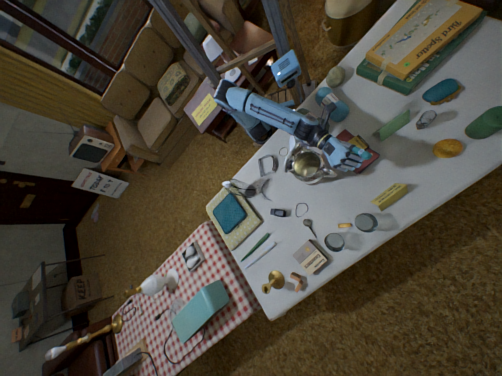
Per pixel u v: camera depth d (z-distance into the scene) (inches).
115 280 110.34
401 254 49.08
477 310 41.60
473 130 24.36
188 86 79.67
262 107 25.81
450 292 43.76
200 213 86.80
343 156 21.20
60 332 103.53
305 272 32.81
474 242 43.26
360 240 29.60
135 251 106.25
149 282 42.18
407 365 45.42
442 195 25.94
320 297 56.33
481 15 25.56
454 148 25.16
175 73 77.93
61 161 108.04
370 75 31.65
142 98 90.64
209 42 54.83
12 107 82.25
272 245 35.78
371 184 30.13
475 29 27.23
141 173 117.04
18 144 92.34
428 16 27.27
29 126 89.76
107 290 112.86
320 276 31.54
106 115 98.96
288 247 35.00
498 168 43.34
